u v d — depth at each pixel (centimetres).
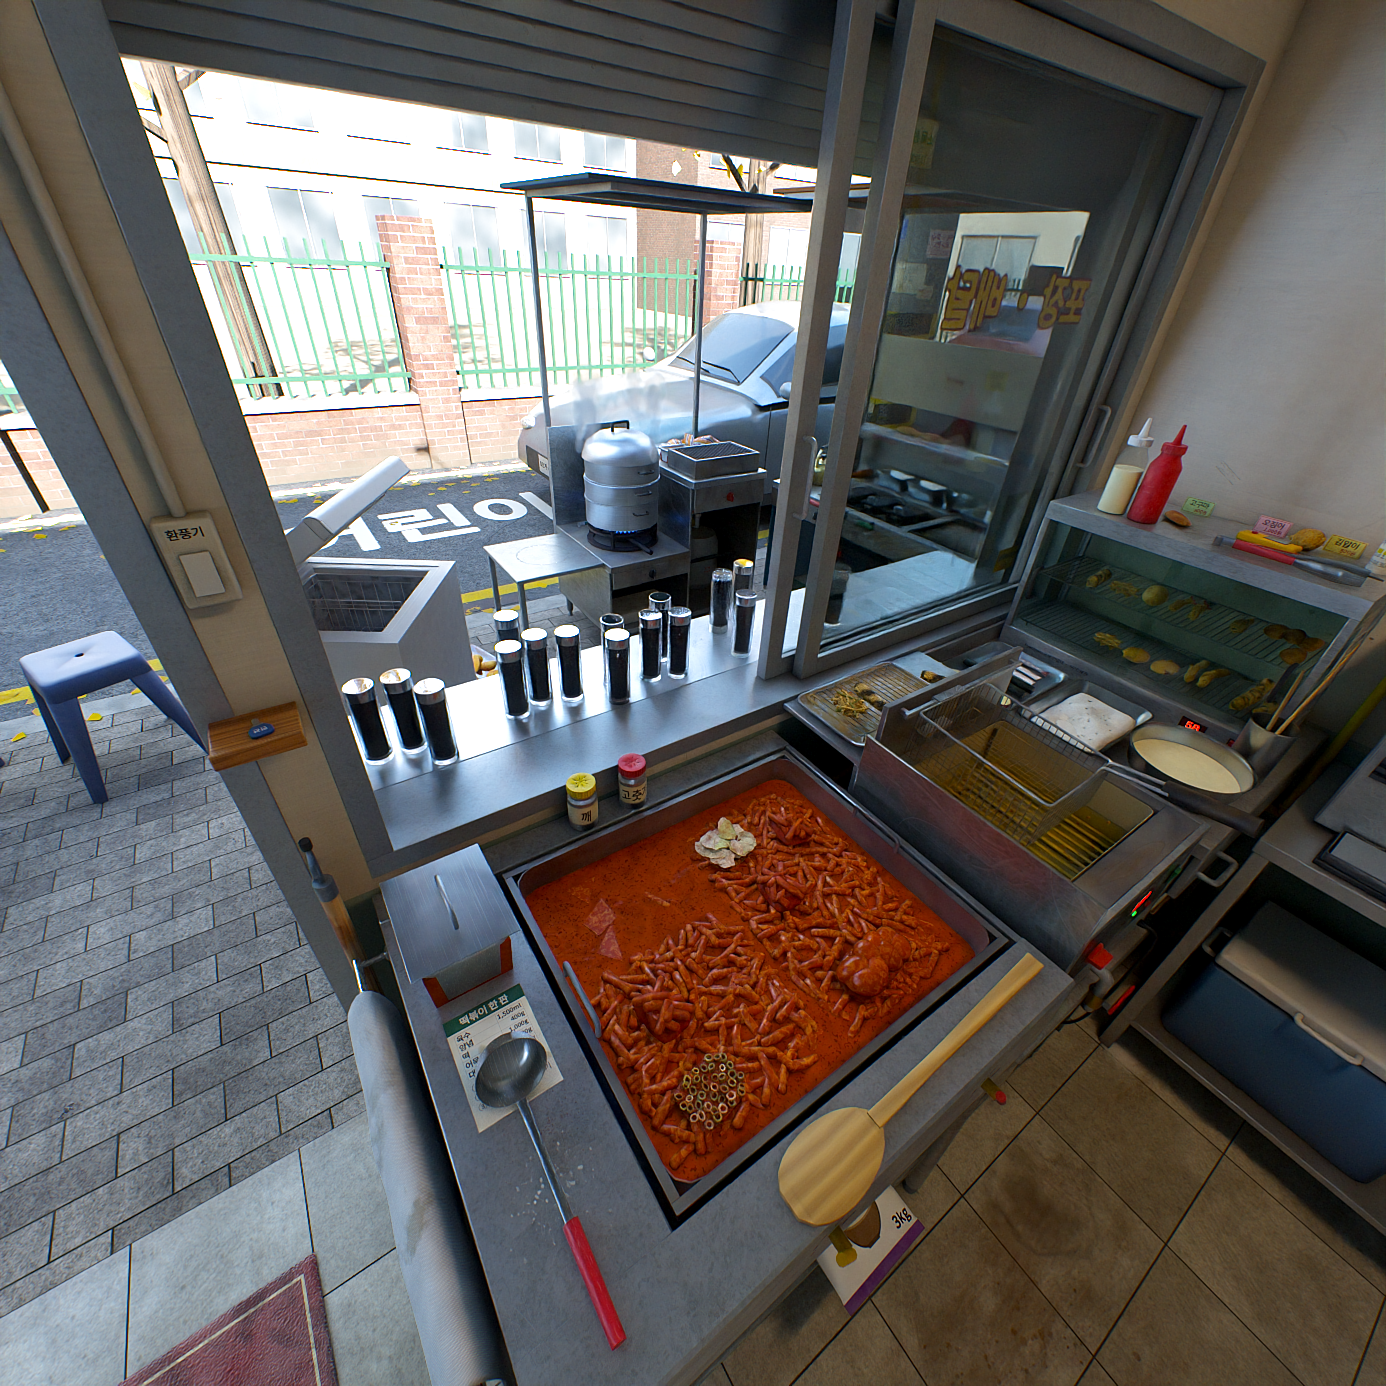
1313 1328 124.3
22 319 49.7
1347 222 121.9
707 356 486.0
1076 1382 116.6
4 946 176.3
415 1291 65.4
